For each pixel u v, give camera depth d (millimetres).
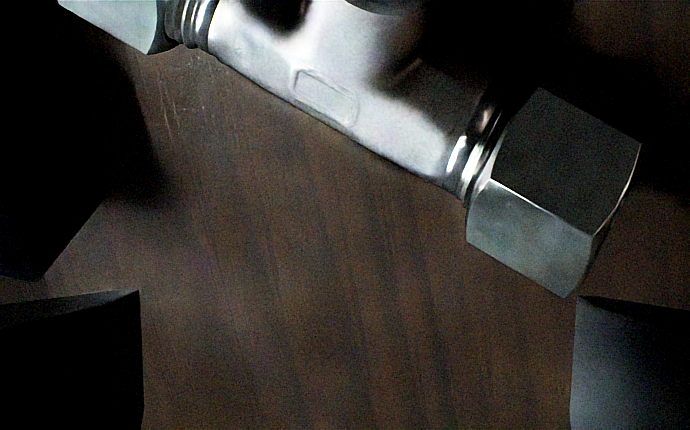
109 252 327
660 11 219
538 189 219
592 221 218
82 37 286
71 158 305
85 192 310
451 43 232
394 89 226
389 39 220
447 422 306
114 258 327
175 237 312
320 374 317
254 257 303
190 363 339
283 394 329
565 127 220
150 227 314
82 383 111
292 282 302
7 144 290
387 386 309
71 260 336
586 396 124
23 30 290
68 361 107
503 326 280
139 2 232
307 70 229
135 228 316
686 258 247
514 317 277
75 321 108
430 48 228
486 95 225
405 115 226
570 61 233
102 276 334
